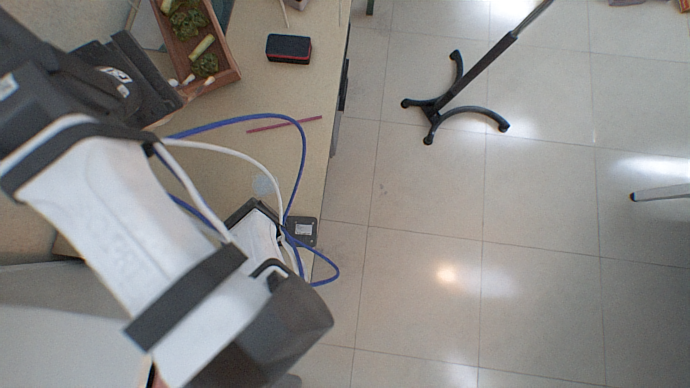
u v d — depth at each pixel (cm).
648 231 128.6
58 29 53.5
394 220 130.6
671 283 124.1
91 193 15.4
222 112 62.2
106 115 19.7
